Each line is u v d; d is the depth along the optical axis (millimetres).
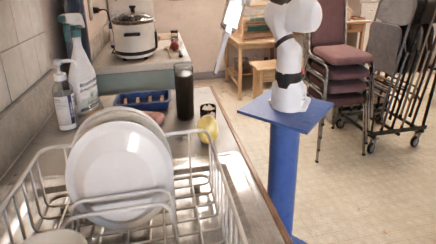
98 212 422
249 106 1361
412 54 2594
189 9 4322
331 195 2184
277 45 1257
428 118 3299
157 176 469
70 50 1150
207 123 779
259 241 504
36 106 892
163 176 481
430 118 3298
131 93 1073
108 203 463
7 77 766
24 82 856
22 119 800
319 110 1307
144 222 511
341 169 2471
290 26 1203
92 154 434
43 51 1011
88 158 436
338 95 2510
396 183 2294
